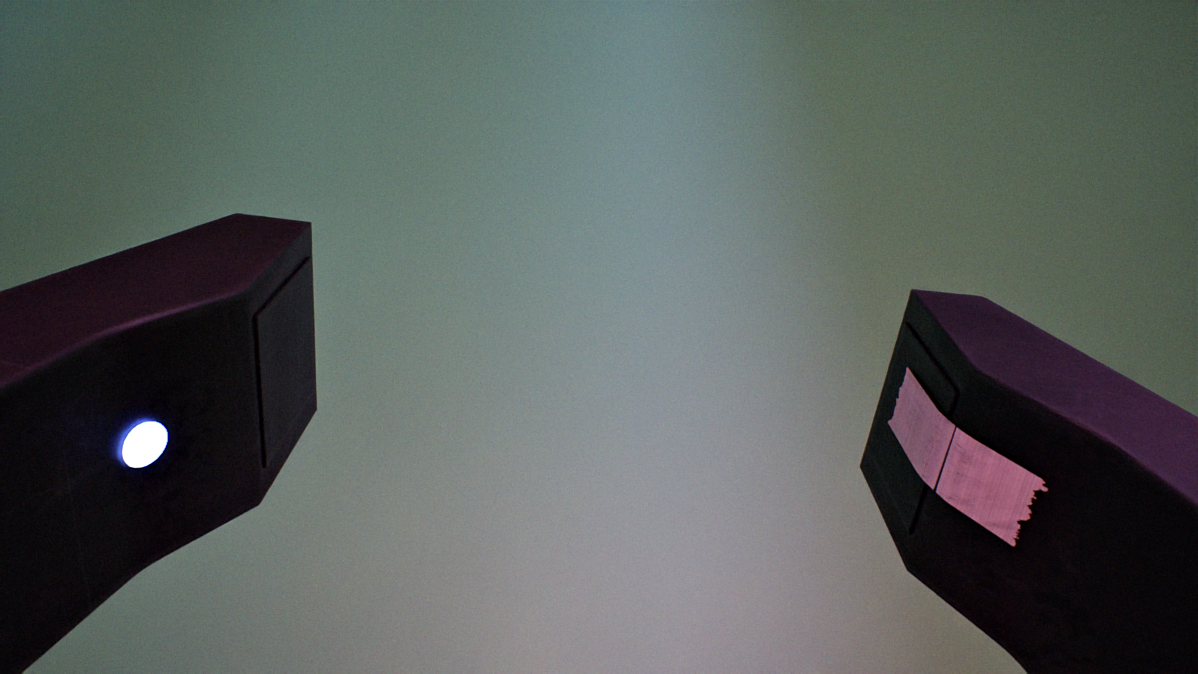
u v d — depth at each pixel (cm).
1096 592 7.5
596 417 23.5
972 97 32.3
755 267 26.9
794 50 33.6
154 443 7.8
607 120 30.7
